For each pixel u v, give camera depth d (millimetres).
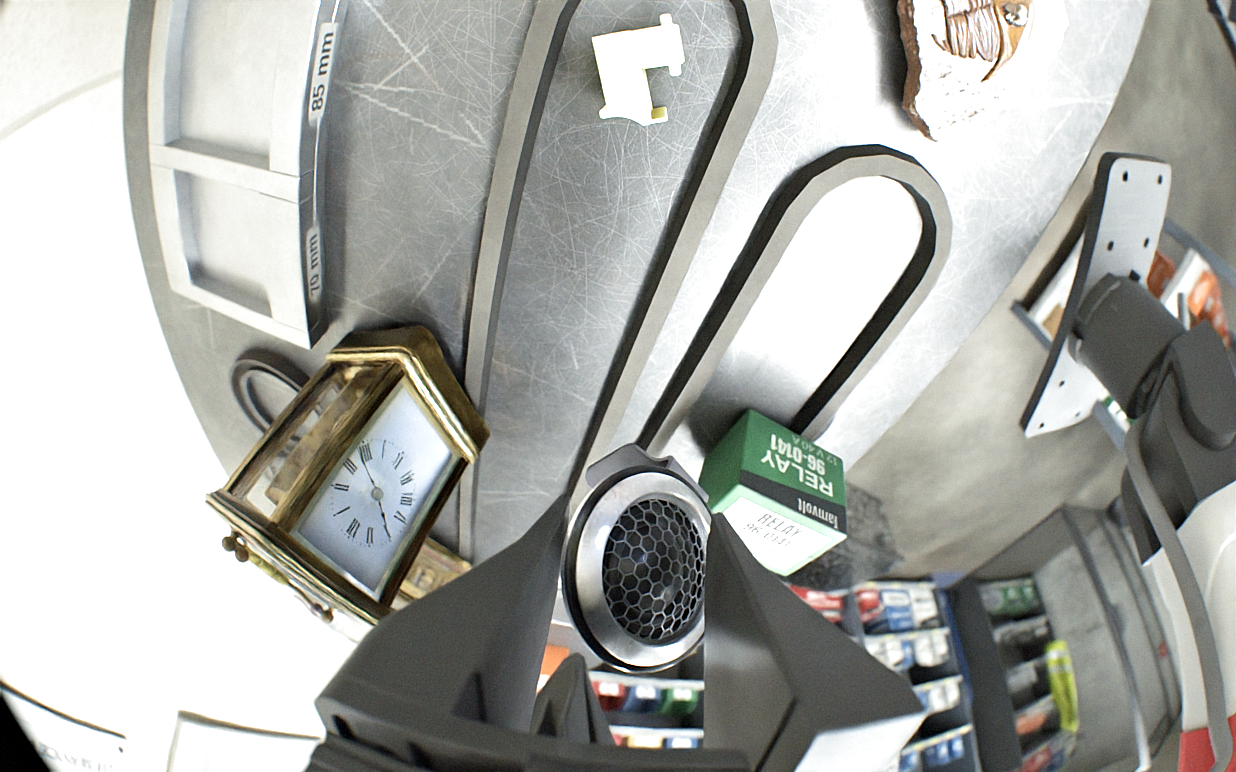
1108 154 130
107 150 116
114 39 78
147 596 186
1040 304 1132
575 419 245
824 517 195
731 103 140
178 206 142
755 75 131
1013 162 146
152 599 192
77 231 110
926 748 1704
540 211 173
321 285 189
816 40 129
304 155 138
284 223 152
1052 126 132
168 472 242
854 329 204
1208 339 94
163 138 117
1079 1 92
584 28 130
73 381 124
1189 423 90
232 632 331
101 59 76
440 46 131
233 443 294
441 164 160
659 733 1509
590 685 219
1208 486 70
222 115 127
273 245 158
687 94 144
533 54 128
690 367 213
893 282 187
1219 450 73
